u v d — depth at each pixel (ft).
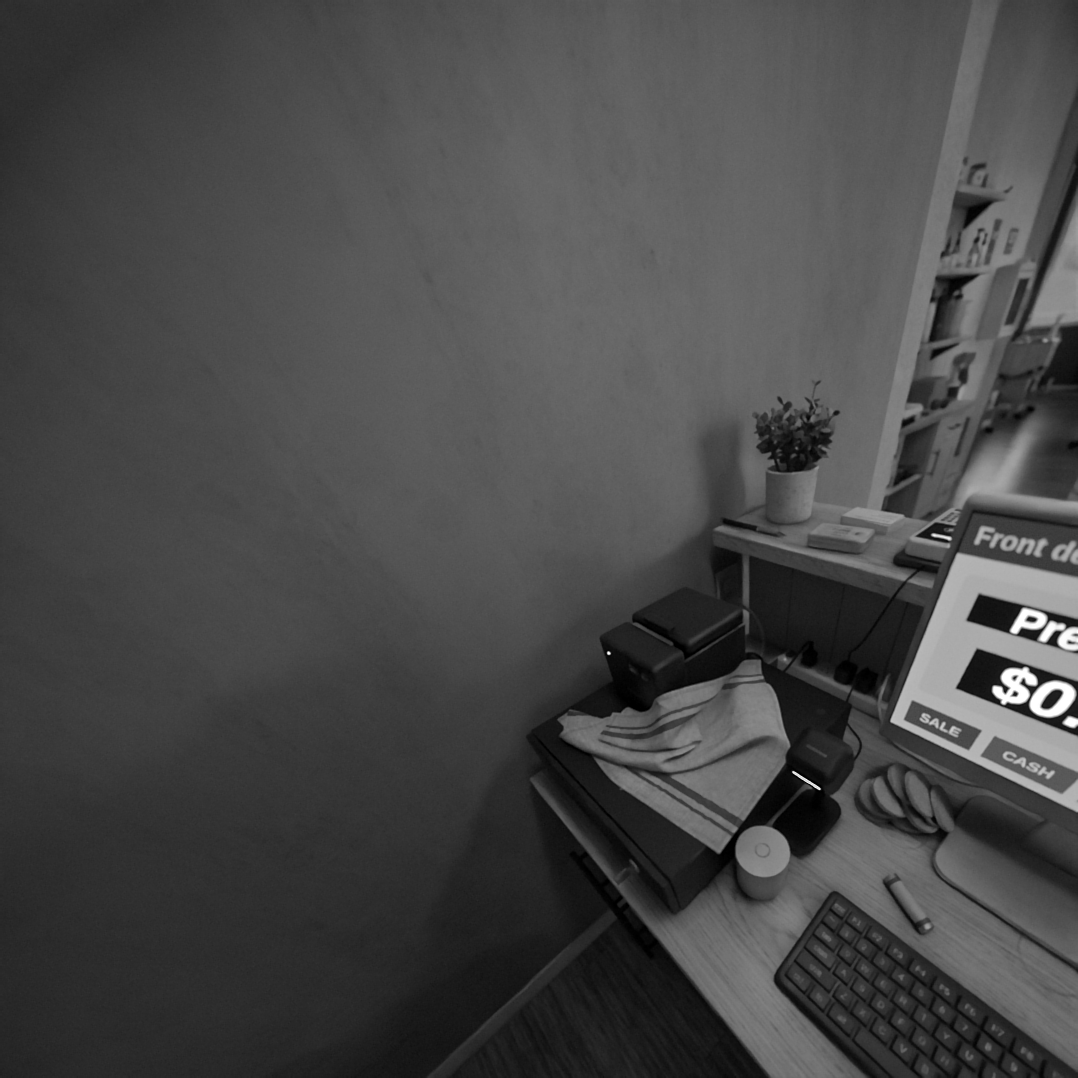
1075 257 20.528
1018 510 0.984
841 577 1.881
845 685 2.417
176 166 0.833
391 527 1.358
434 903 2.299
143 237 0.844
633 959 3.745
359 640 1.447
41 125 0.734
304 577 1.267
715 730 1.841
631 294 1.523
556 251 1.314
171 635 1.133
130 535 1.008
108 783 1.185
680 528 2.239
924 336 7.657
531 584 1.794
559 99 1.159
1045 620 1.067
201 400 0.986
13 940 1.203
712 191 1.547
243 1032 1.860
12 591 0.933
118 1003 1.465
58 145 0.750
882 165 2.024
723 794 1.624
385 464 1.272
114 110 0.769
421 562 1.465
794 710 1.950
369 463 1.246
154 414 0.951
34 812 1.114
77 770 1.132
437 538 1.464
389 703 1.619
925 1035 1.245
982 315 9.755
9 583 0.926
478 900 2.544
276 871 1.626
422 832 2.017
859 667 2.526
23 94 0.713
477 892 2.503
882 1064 1.211
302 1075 2.228
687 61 1.314
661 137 1.361
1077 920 1.461
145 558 1.040
